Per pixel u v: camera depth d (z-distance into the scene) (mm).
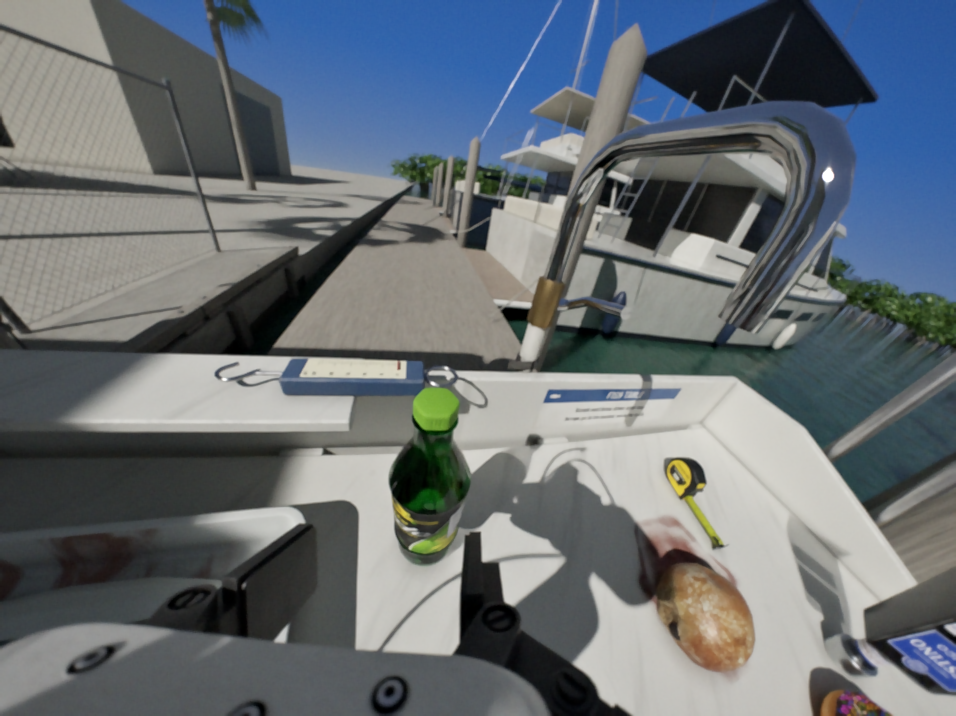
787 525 383
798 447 404
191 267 2779
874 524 317
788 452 418
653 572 299
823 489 368
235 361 261
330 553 258
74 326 1602
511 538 310
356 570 251
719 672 222
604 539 327
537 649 58
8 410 159
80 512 223
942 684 169
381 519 299
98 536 185
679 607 241
